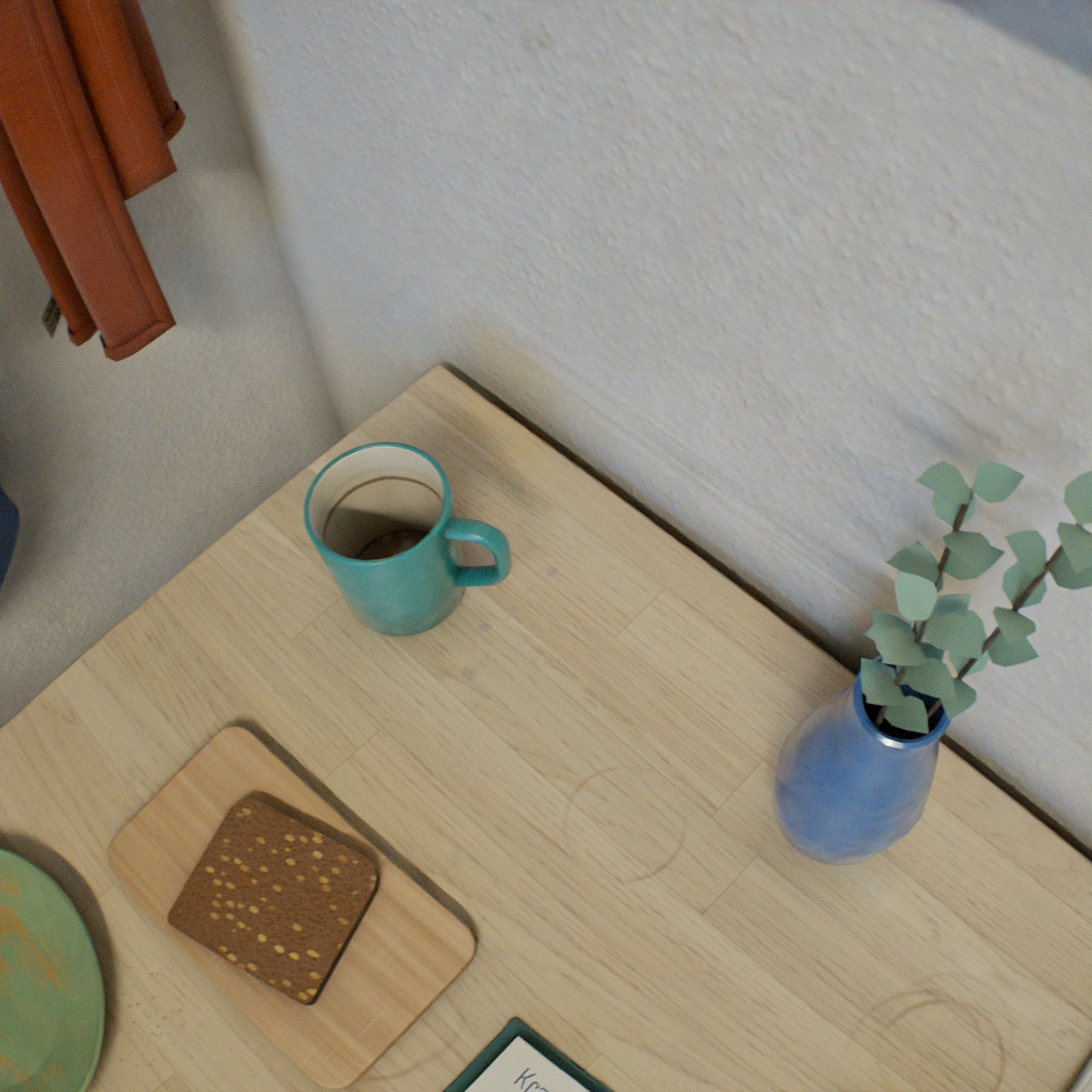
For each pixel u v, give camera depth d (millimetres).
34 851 545
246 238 808
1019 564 318
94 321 646
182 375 848
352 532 616
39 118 503
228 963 499
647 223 467
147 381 821
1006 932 488
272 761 561
